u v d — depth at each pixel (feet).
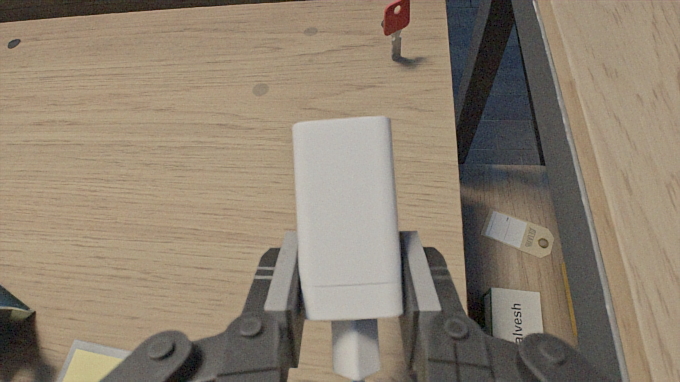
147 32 1.173
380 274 0.317
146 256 0.795
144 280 0.769
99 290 0.771
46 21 1.285
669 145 0.520
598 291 0.498
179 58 1.091
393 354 0.646
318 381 0.640
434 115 0.878
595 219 0.524
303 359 0.660
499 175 1.973
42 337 0.737
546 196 1.884
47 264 0.816
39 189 0.922
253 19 1.134
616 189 0.499
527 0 0.798
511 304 1.494
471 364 0.235
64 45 1.200
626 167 0.512
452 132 0.849
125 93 1.049
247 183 0.852
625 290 0.449
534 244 1.773
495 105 4.276
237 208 0.824
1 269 0.825
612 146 0.531
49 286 0.790
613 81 0.584
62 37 1.224
